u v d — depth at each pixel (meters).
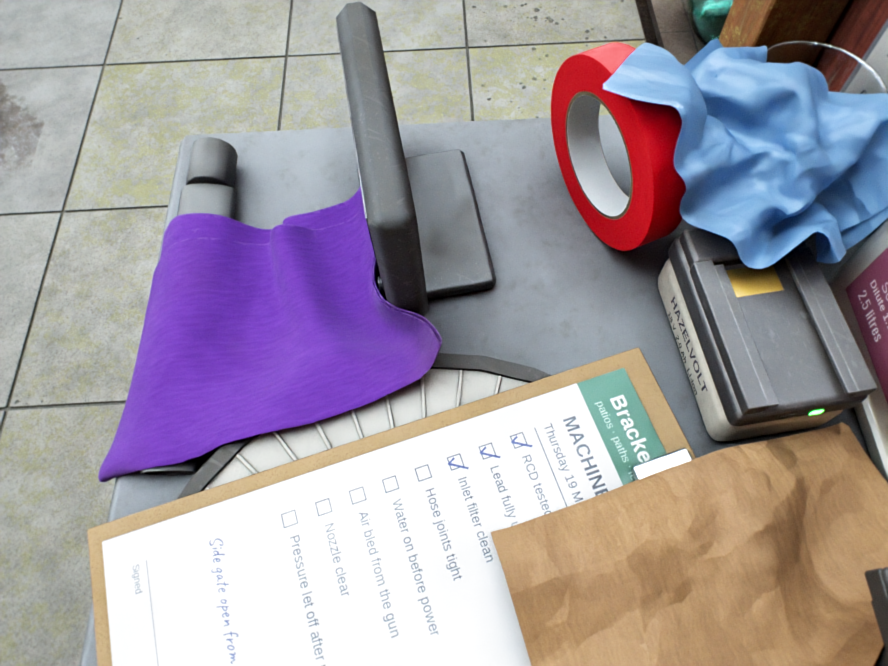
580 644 0.296
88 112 1.519
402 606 0.318
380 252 0.331
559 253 0.444
